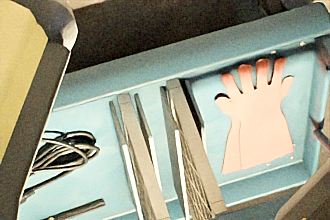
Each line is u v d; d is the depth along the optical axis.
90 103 1.396
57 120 1.408
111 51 1.513
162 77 1.314
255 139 1.621
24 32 0.085
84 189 1.614
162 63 1.326
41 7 0.087
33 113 0.080
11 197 0.073
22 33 0.084
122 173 1.606
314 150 1.652
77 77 1.325
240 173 1.740
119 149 1.535
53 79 0.084
